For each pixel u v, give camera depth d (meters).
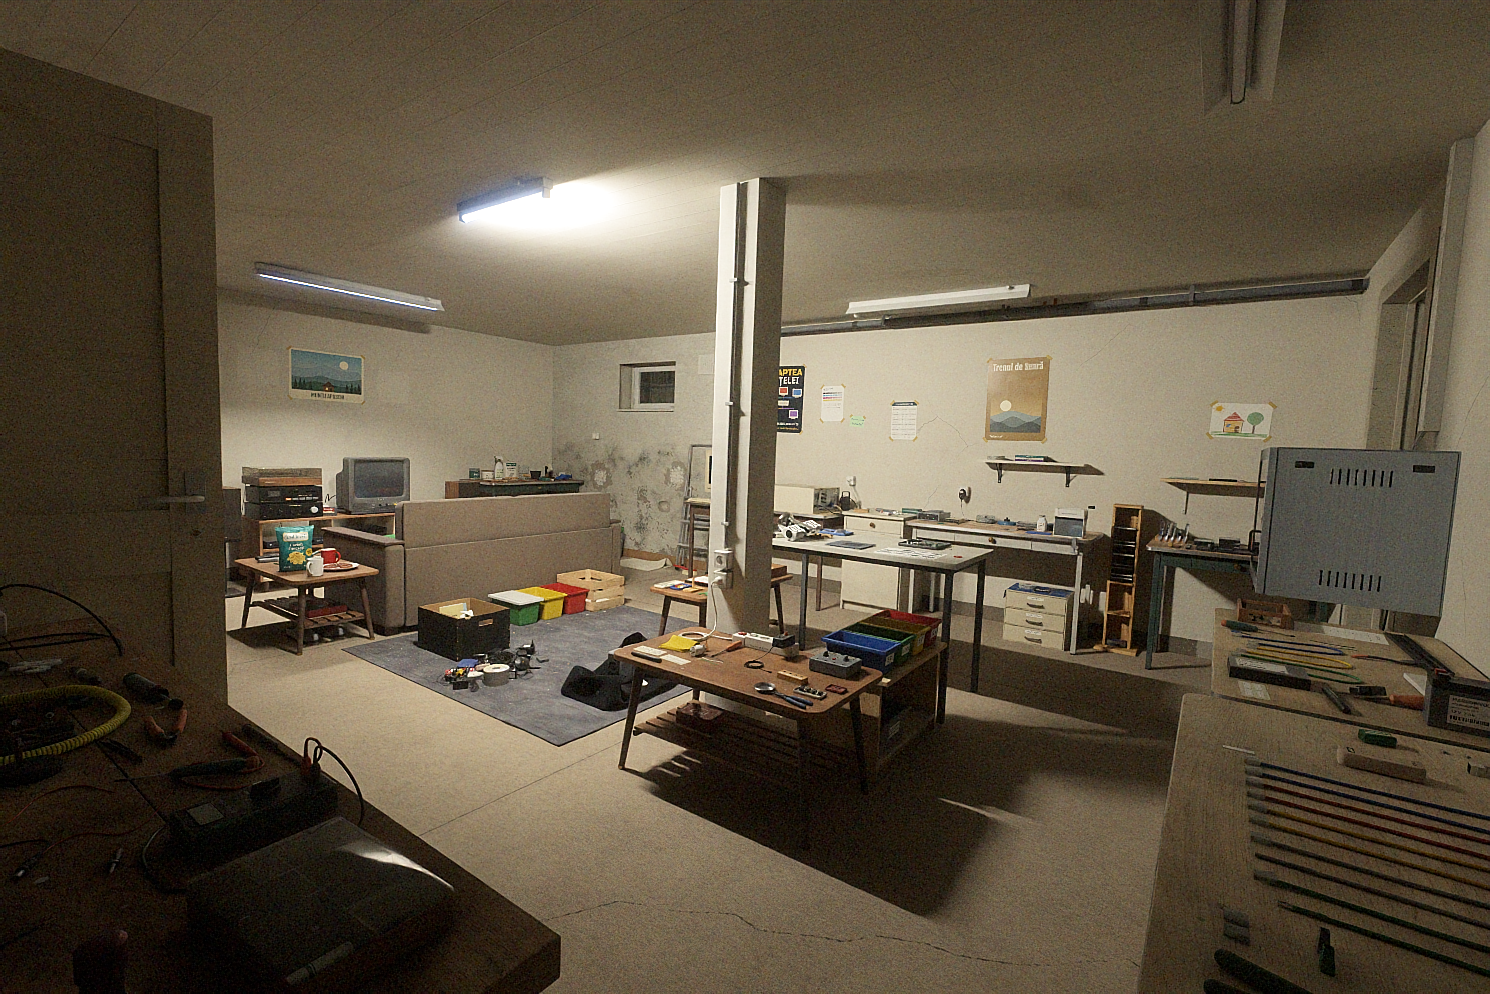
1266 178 2.465
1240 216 2.854
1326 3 1.523
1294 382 3.893
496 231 3.454
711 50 1.794
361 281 4.727
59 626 1.409
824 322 5.614
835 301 4.797
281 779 0.771
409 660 3.598
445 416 6.678
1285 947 0.688
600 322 6.017
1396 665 1.694
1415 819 0.950
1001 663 3.949
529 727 2.817
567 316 5.782
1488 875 0.824
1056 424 4.643
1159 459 4.299
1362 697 1.448
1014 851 2.080
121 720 0.954
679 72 1.907
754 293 2.665
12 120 1.446
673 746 2.711
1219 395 4.102
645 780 2.430
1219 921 0.723
